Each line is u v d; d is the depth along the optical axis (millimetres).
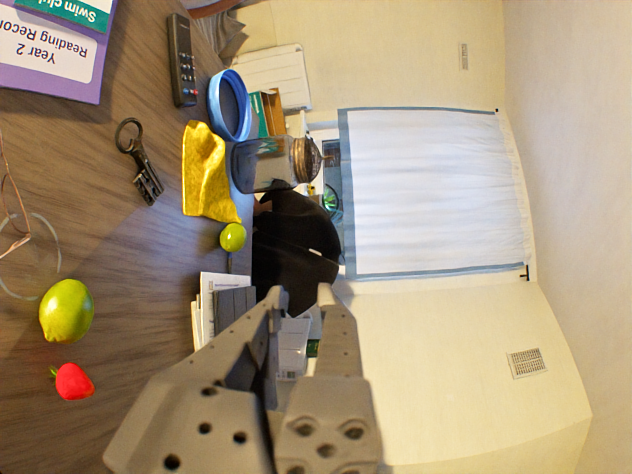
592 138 896
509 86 1671
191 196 456
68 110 194
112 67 246
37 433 113
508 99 1745
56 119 180
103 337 244
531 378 1088
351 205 1905
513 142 1795
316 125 2193
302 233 1043
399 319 1648
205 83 488
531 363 1157
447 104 1957
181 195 432
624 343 659
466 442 939
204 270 495
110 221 276
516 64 1465
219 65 538
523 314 1442
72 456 140
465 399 1129
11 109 120
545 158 1409
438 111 1875
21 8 81
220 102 548
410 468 921
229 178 613
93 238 248
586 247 1055
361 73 1914
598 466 505
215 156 487
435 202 1802
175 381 63
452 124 1839
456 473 868
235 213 589
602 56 616
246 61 1839
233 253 621
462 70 1746
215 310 467
